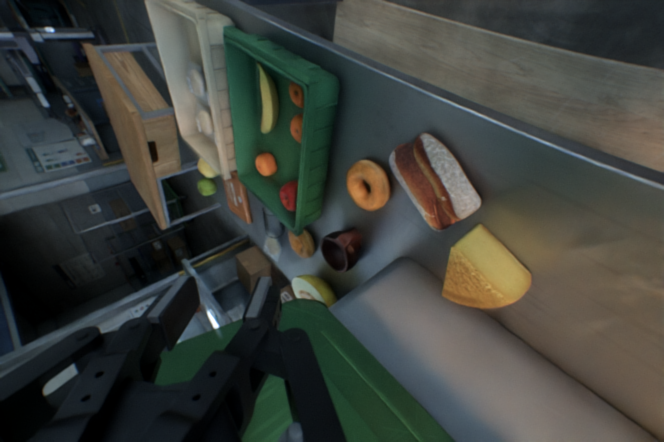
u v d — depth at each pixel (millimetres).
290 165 807
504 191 439
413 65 1168
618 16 898
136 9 3488
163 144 1673
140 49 1709
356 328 505
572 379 479
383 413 341
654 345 393
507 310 517
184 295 168
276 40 667
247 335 132
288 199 781
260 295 159
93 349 133
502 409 438
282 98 714
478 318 539
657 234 346
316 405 103
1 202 4119
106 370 112
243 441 267
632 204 349
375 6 1187
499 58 961
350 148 633
